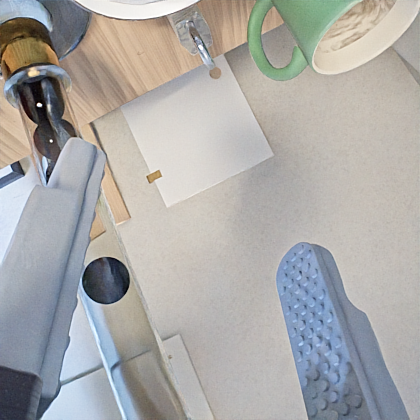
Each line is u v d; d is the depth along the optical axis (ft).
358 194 3.292
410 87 3.391
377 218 3.223
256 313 3.253
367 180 3.301
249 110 3.478
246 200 3.464
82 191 0.319
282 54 3.686
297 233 3.323
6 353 0.202
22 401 0.181
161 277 3.468
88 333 3.489
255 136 3.468
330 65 1.020
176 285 3.428
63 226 0.281
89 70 1.127
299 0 0.878
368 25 1.022
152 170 3.558
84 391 3.316
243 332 3.241
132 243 3.583
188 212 3.543
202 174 3.510
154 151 3.560
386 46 1.001
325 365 0.371
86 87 1.183
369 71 3.491
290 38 3.705
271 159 3.497
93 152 0.360
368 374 0.344
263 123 3.581
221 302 3.325
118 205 3.605
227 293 3.331
